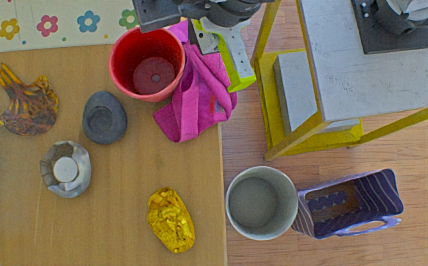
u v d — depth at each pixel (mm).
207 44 476
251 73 460
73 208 632
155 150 649
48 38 679
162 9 400
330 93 656
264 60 1313
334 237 1365
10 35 680
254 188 1388
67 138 650
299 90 1193
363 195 1332
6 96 662
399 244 1361
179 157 647
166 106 658
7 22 684
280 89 1247
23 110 658
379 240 1363
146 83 658
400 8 592
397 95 656
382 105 653
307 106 1185
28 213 629
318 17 678
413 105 654
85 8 689
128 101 662
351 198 1388
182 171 643
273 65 1303
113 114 629
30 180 638
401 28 634
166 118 655
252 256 1353
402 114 1440
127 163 645
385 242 1362
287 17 1498
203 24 453
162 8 400
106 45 678
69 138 651
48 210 630
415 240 1363
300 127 822
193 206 634
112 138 630
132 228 628
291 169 1404
